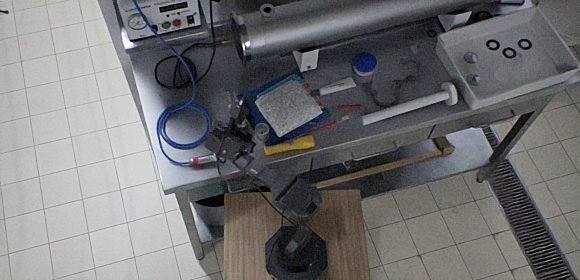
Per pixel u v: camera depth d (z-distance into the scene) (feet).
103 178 9.277
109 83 10.076
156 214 9.003
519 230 9.309
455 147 8.766
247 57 6.320
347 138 6.374
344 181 8.520
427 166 8.627
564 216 8.987
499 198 9.173
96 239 8.826
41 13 10.743
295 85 6.517
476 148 8.758
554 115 9.780
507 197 9.560
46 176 9.292
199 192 6.490
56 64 10.246
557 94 9.963
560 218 8.973
